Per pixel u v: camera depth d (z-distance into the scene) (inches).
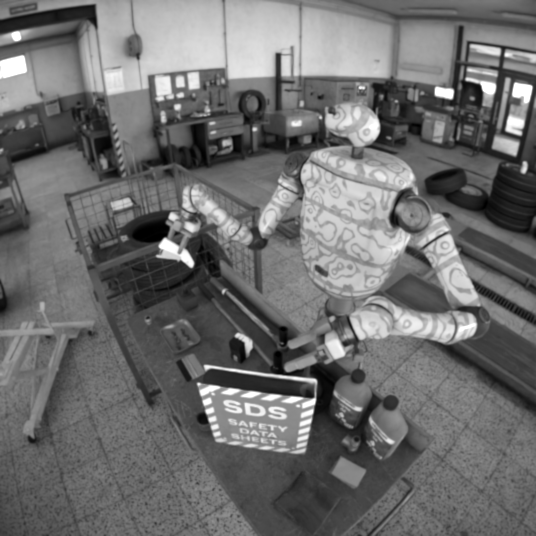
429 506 48.51
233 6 192.32
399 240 36.67
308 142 259.32
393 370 78.56
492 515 43.80
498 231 140.63
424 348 83.92
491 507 45.26
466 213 157.31
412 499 50.39
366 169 33.84
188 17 179.37
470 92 252.77
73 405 69.21
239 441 31.67
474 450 56.86
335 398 32.71
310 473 29.49
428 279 110.37
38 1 122.00
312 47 248.39
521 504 43.84
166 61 186.78
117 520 47.48
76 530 44.22
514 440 56.57
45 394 66.64
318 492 27.19
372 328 24.76
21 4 117.09
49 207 176.09
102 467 56.72
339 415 33.42
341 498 26.92
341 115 31.15
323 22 241.64
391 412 27.19
